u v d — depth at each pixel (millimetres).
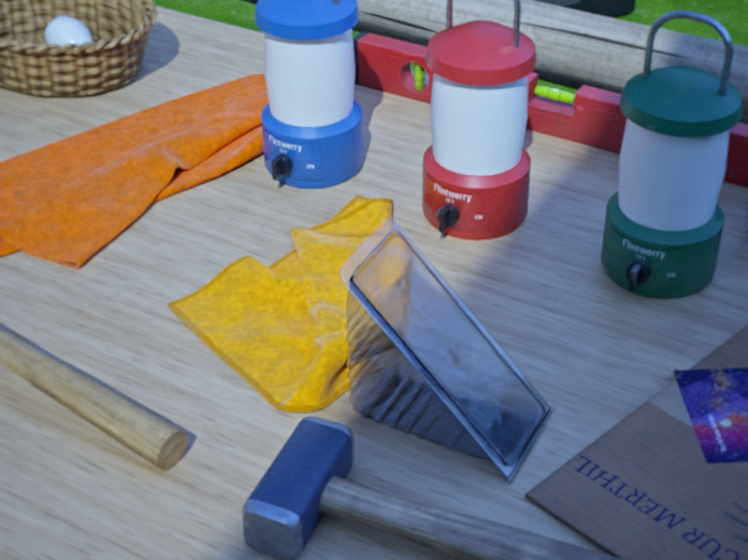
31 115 1272
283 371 939
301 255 1033
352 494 799
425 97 1280
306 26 1057
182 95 1304
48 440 884
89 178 1146
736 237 1080
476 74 988
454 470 856
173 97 1301
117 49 1266
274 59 1093
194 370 945
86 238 1078
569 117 1203
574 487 836
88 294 1024
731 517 812
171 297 1019
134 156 1173
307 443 821
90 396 874
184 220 1112
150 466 862
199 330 978
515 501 832
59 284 1036
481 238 1078
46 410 910
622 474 845
